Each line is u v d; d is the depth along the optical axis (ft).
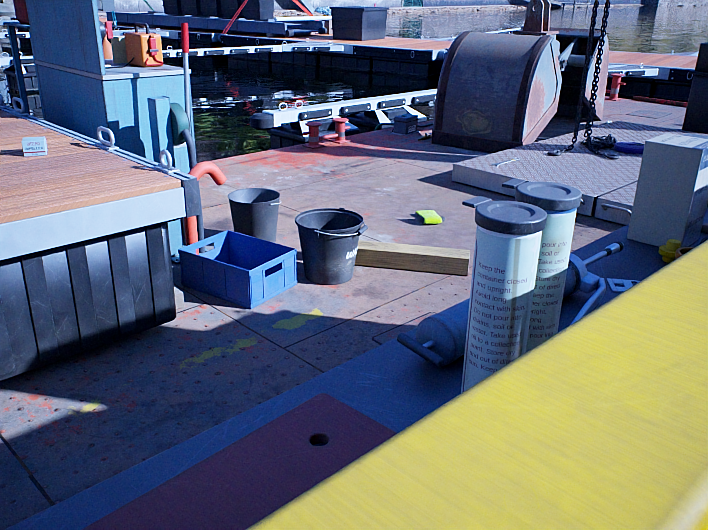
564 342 1.051
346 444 2.029
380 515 0.700
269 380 7.196
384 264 10.081
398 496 0.727
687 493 0.742
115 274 7.193
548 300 2.067
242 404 6.778
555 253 2.006
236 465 1.932
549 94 17.449
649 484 0.753
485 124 17.123
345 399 2.317
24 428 6.364
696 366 0.992
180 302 8.691
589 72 19.608
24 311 6.636
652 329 1.097
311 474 1.902
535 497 0.730
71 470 5.830
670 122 21.779
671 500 0.731
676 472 0.773
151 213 7.025
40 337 6.810
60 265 6.756
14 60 11.954
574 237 11.536
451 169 15.704
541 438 0.825
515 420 0.859
